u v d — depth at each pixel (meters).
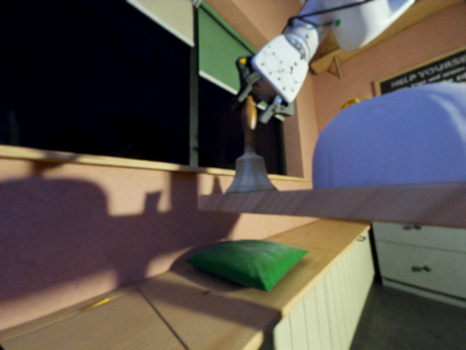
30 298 0.444
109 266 0.554
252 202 0.189
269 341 0.407
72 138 24.098
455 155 0.135
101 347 0.345
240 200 0.202
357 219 0.122
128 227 0.603
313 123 2.116
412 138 0.147
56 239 0.483
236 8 1.269
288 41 0.310
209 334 0.358
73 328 0.400
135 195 0.632
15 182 0.448
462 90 0.152
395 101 0.169
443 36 1.519
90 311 0.454
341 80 2.032
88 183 0.542
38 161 0.479
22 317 0.433
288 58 0.304
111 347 0.343
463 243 1.103
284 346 0.444
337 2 0.296
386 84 1.731
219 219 0.896
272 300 0.461
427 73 1.550
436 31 1.549
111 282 0.554
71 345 0.355
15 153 0.422
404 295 1.231
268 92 0.314
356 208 0.122
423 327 0.955
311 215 0.144
